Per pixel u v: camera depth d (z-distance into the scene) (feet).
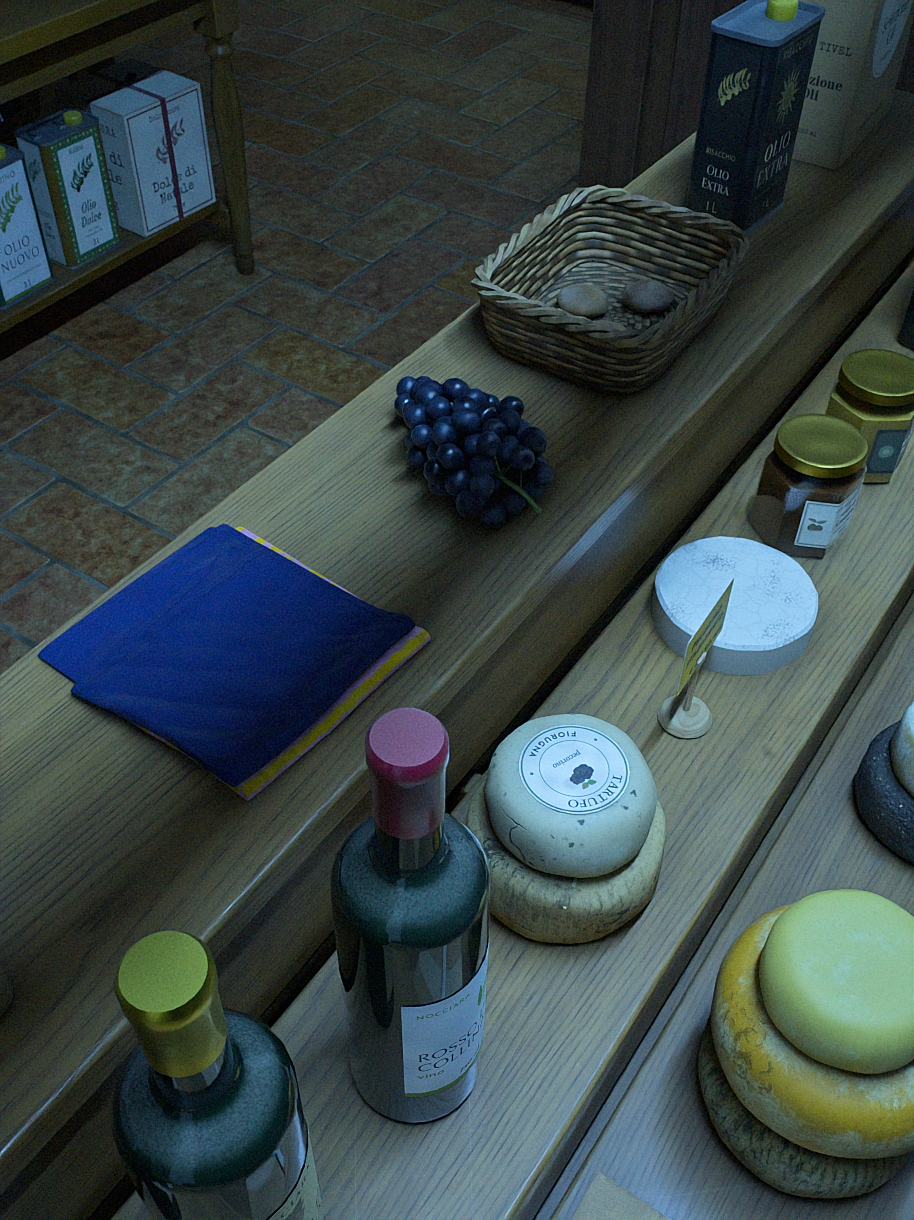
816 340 3.842
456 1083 2.142
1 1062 1.821
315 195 9.737
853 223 3.683
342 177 9.948
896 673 3.628
